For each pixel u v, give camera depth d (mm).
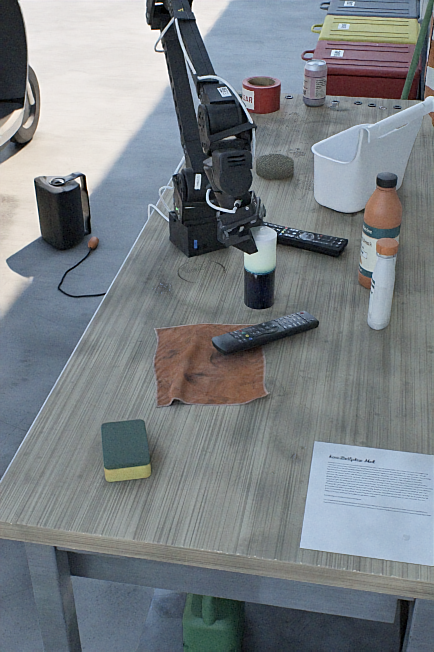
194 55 1531
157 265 1724
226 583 1282
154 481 1212
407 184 2043
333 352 1471
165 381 1404
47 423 1318
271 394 1376
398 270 1703
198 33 1569
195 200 1673
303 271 1702
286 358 1457
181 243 1760
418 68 3167
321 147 1929
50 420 1324
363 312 1576
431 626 1153
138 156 4396
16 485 1207
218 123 1435
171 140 4576
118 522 1148
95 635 2008
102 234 3683
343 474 1221
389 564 1087
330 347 1484
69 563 1323
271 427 1308
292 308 1588
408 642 1181
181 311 1581
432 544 1113
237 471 1228
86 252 3551
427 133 2315
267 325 1495
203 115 1435
